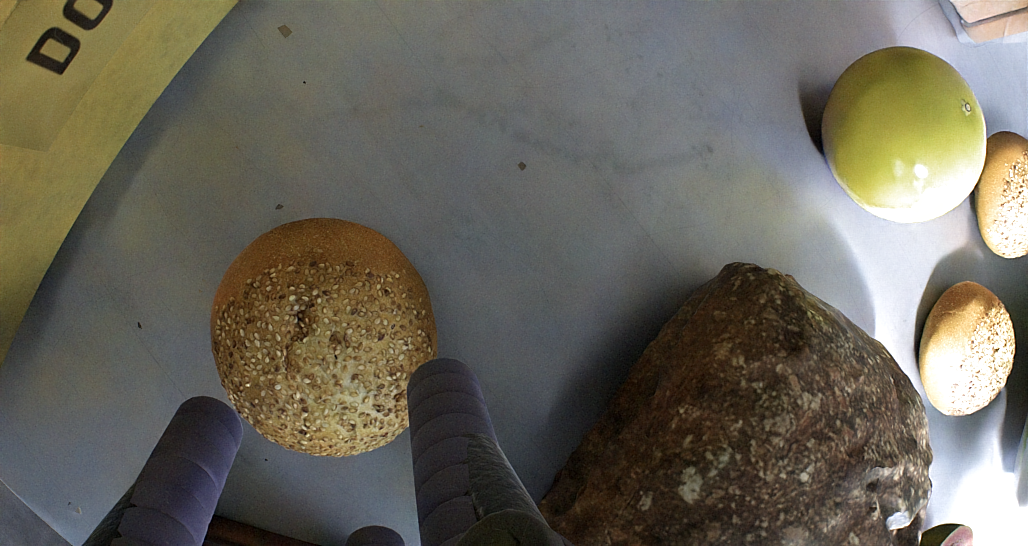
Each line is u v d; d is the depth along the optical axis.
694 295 0.176
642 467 0.141
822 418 0.127
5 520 0.805
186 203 0.150
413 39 0.164
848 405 0.129
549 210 0.179
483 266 0.175
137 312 0.147
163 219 0.148
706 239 0.194
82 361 0.142
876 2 0.212
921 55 0.154
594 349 0.186
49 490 0.139
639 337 0.190
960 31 0.230
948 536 0.219
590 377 0.187
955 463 0.252
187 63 0.146
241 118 0.152
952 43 0.228
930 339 0.217
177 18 0.118
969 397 0.206
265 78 0.153
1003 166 0.213
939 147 0.146
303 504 0.165
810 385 0.131
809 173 0.205
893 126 0.152
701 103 0.190
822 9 0.203
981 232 0.233
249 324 0.126
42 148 0.097
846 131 0.169
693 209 0.192
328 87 0.158
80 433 0.143
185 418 0.076
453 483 0.062
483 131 0.172
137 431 0.149
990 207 0.220
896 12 0.215
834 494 0.119
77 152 0.113
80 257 0.141
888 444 0.127
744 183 0.197
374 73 0.162
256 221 0.156
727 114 0.193
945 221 0.231
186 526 0.059
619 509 0.139
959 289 0.218
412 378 0.090
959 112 0.145
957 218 0.234
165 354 0.150
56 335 0.139
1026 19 0.179
